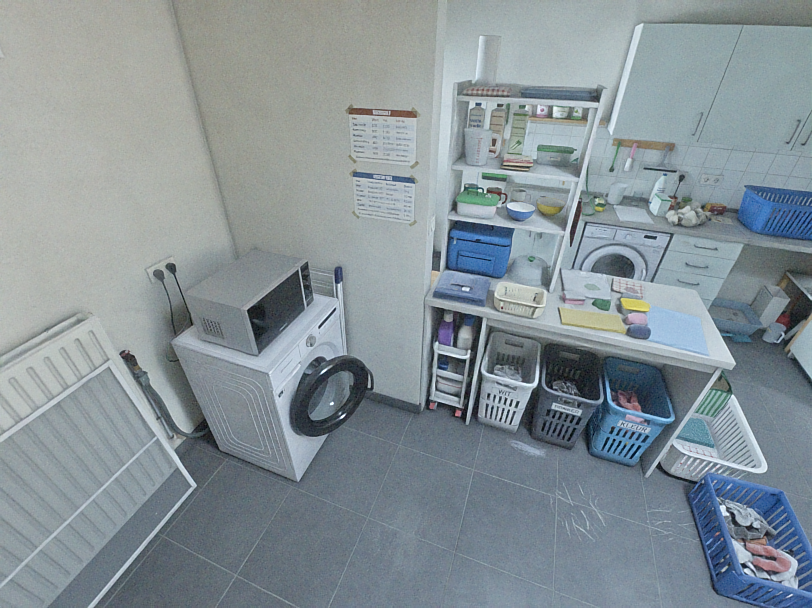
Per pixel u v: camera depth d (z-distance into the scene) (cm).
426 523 182.9
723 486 181.9
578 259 308.8
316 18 137.9
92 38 130.7
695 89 243.3
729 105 241.1
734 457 196.0
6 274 121.9
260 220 201.1
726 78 234.7
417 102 141.2
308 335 175.8
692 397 171.1
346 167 166.3
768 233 260.0
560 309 179.6
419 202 162.7
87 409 144.2
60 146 129.0
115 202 151.1
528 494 195.1
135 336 171.7
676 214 274.8
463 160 186.3
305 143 167.2
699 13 246.7
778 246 250.2
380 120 149.7
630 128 268.0
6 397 119.4
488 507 189.5
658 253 283.9
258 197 193.2
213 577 162.3
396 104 144.3
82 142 135.2
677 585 159.7
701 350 155.5
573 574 164.0
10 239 121.0
